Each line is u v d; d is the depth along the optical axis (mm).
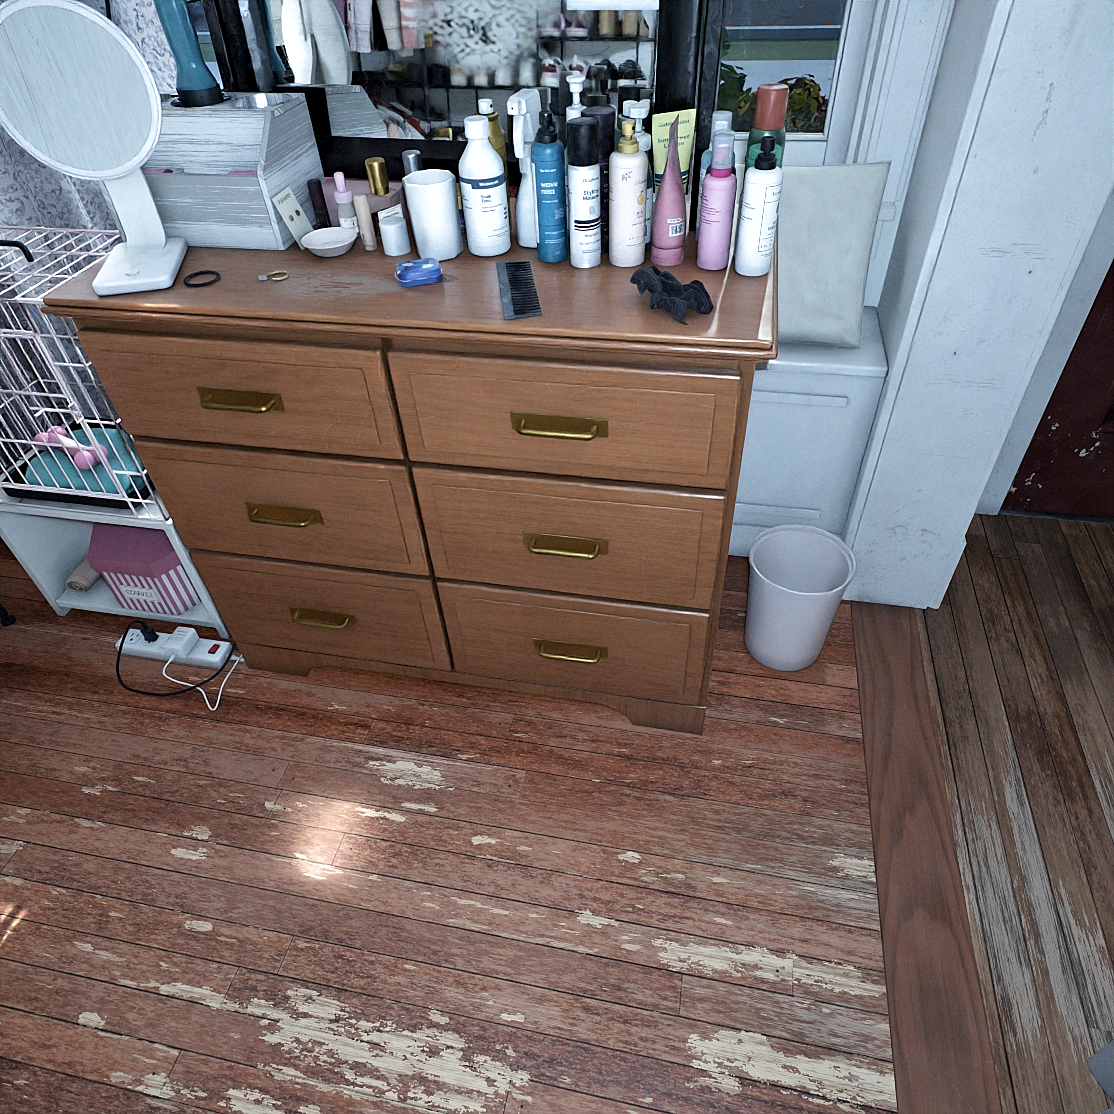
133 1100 1033
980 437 1331
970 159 1054
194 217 1108
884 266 1515
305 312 961
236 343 1006
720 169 929
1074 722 1405
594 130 920
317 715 1482
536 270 1028
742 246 968
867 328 1497
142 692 1534
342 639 1406
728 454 968
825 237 1345
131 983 1141
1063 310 1487
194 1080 1047
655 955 1140
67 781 1397
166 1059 1067
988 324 1199
